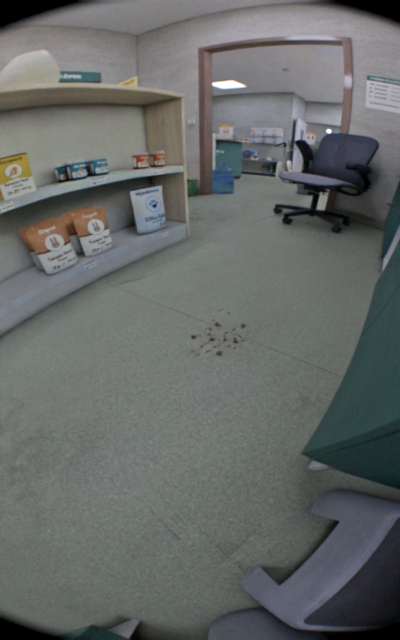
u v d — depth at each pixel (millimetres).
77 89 363
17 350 683
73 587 139
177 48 832
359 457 253
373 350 388
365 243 1404
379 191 1479
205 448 470
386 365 279
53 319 804
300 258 1156
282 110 3554
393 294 446
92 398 565
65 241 803
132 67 1145
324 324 775
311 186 1413
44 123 509
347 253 1242
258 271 1041
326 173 1462
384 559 110
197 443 480
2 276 821
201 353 686
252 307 845
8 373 608
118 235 1139
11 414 502
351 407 308
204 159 2075
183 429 507
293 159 4662
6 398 539
